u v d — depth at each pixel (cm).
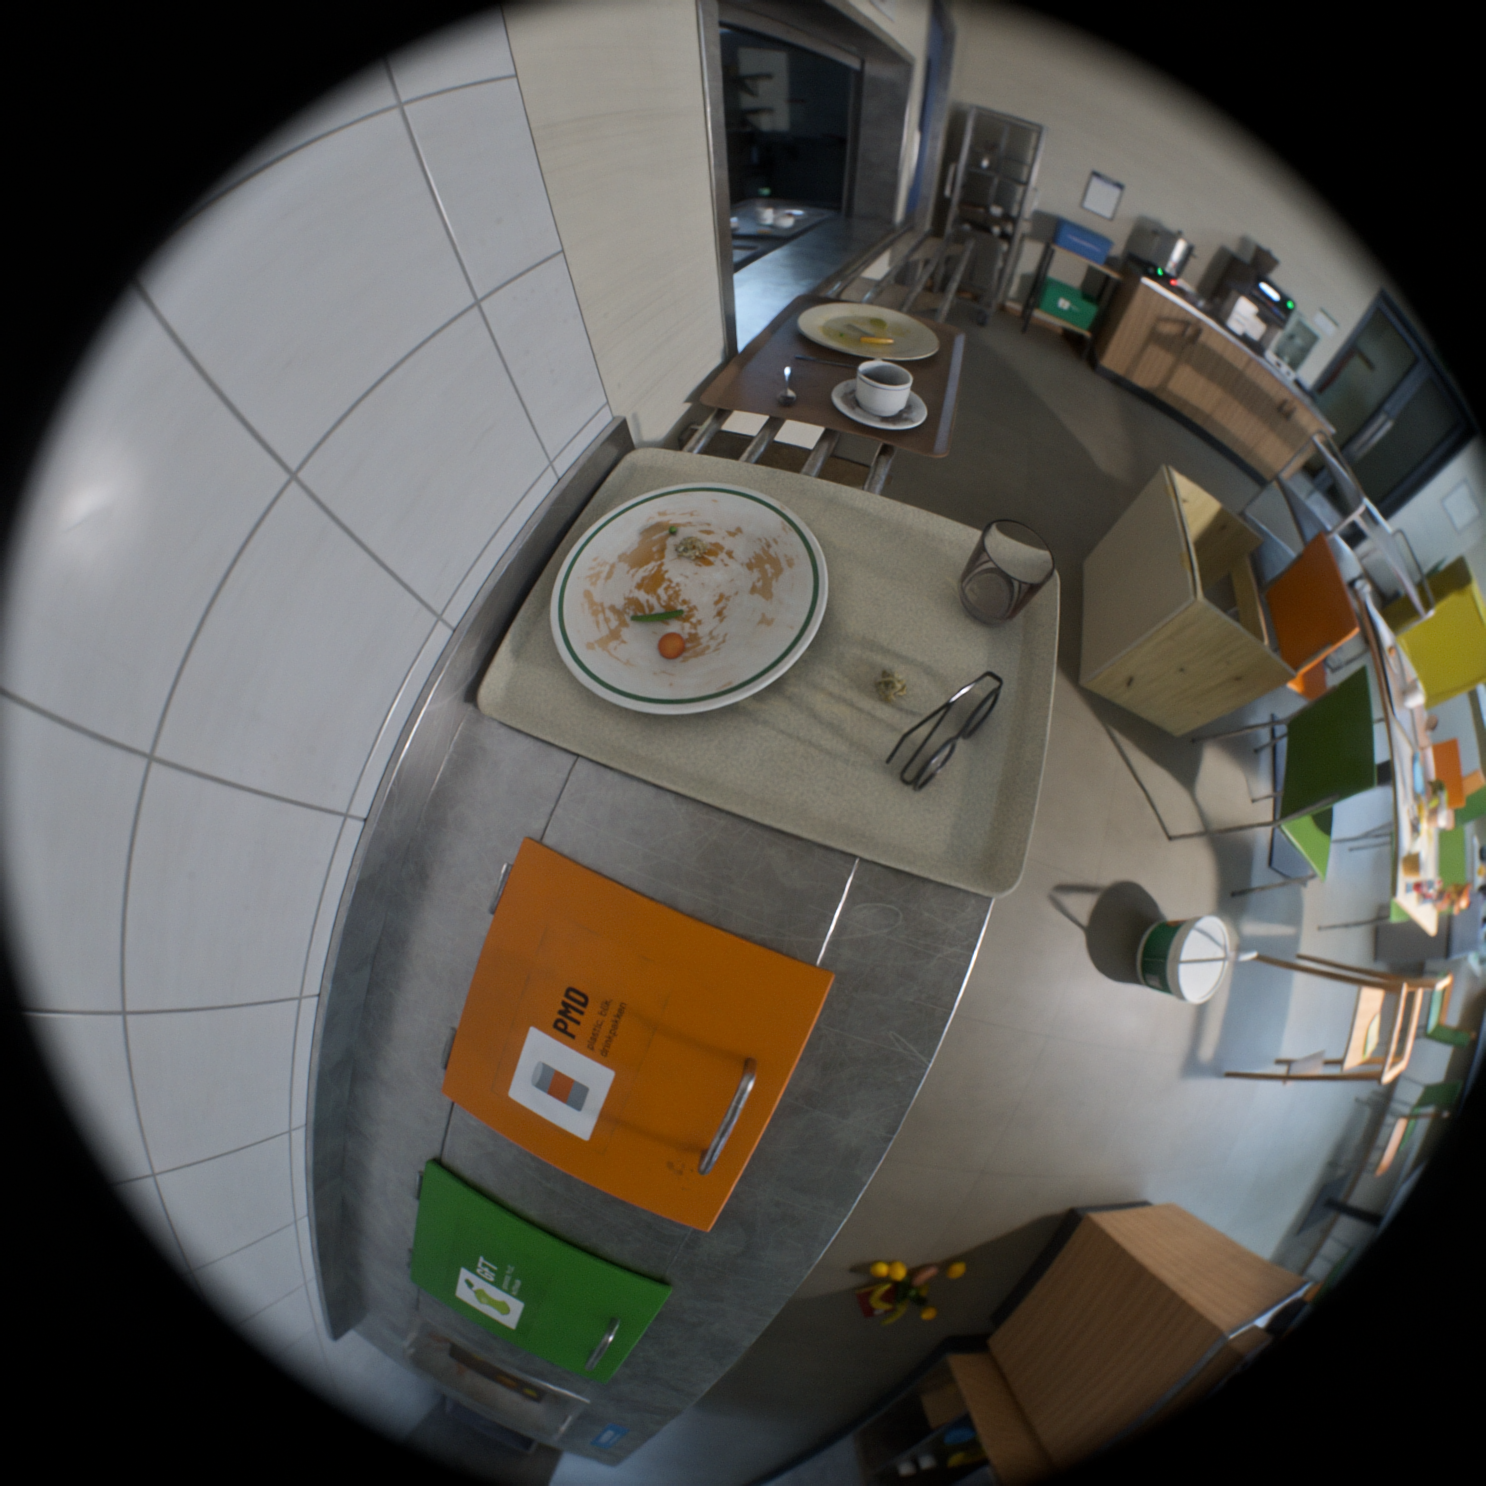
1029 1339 47.9
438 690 36.7
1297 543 169.6
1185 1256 38.3
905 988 34.3
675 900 36.8
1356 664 142.5
